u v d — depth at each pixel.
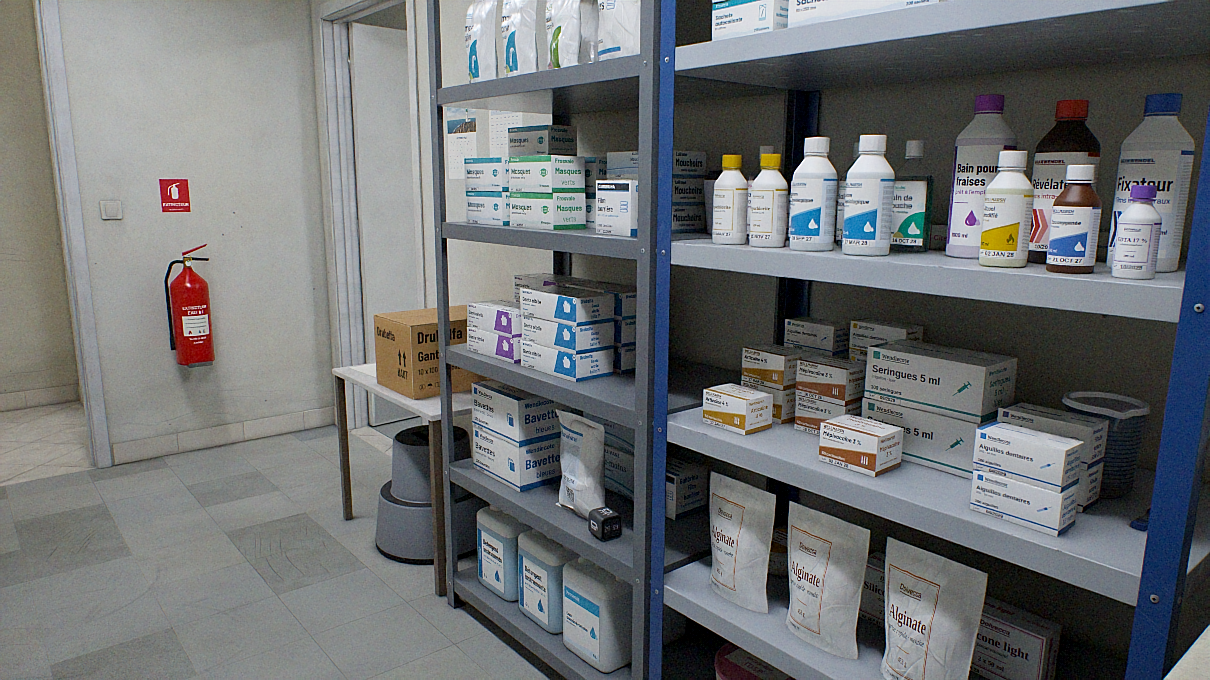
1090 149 1.132
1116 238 1.010
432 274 3.280
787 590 1.670
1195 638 1.343
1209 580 1.318
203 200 3.754
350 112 3.985
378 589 2.579
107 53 3.424
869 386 1.438
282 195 3.980
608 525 1.890
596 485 1.979
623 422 1.726
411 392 2.578
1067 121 1.151
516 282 2.347
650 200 1.575
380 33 3.988
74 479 3.499
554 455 2.245
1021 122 1.459
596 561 1.864
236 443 4.000
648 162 1.566
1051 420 1.194
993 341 1.547
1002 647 1.345
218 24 3.680
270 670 2.146
